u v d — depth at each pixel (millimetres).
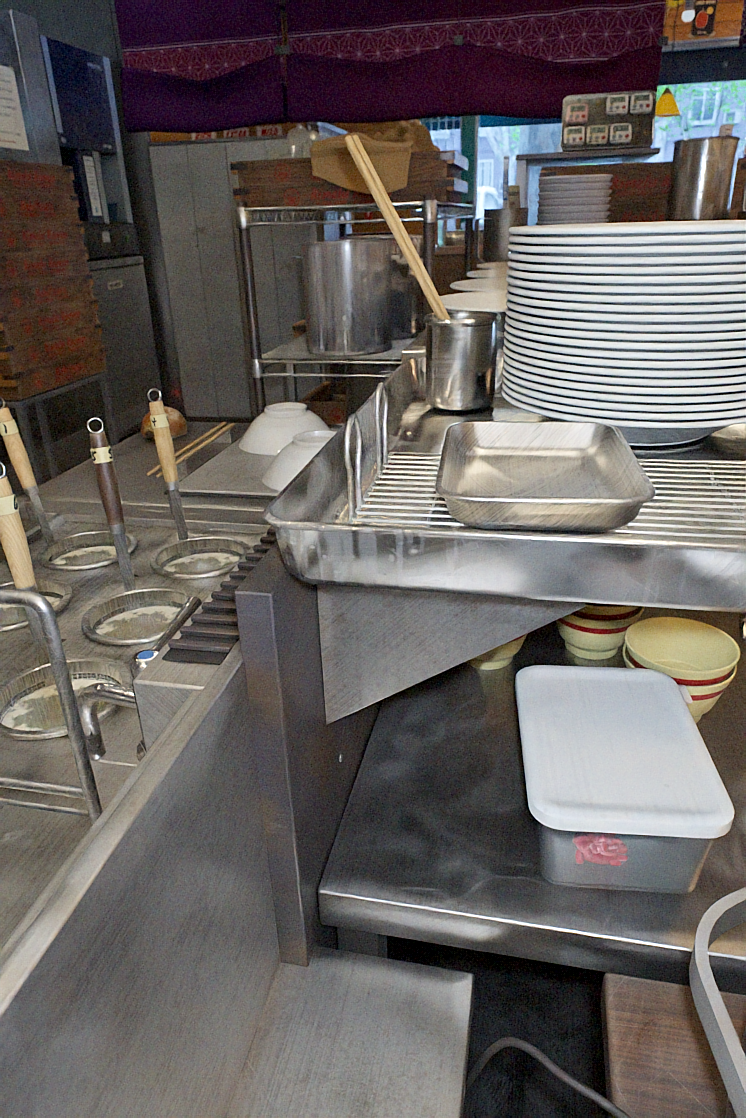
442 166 1924
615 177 2207
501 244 2027
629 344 632
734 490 615
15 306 2576
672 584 422
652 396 652
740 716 820
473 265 3531
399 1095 528
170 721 489
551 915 595
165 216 4258
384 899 614
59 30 3969
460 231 3507
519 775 745
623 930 581
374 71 2580
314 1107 523
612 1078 503
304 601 545
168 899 410
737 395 645
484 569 441
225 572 1043
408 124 2056
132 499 1294
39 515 1128
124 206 4150
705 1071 503
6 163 2490
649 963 578
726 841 659
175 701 533
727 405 646
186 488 1314
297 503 519
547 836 671
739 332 621
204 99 2767
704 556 408
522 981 1079
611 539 411
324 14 2576
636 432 692
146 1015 393
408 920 615
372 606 569
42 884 539
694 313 626
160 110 2792
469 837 673
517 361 740
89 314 2996
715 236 586
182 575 1029
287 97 2686
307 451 1291
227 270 4312
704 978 388
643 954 575
